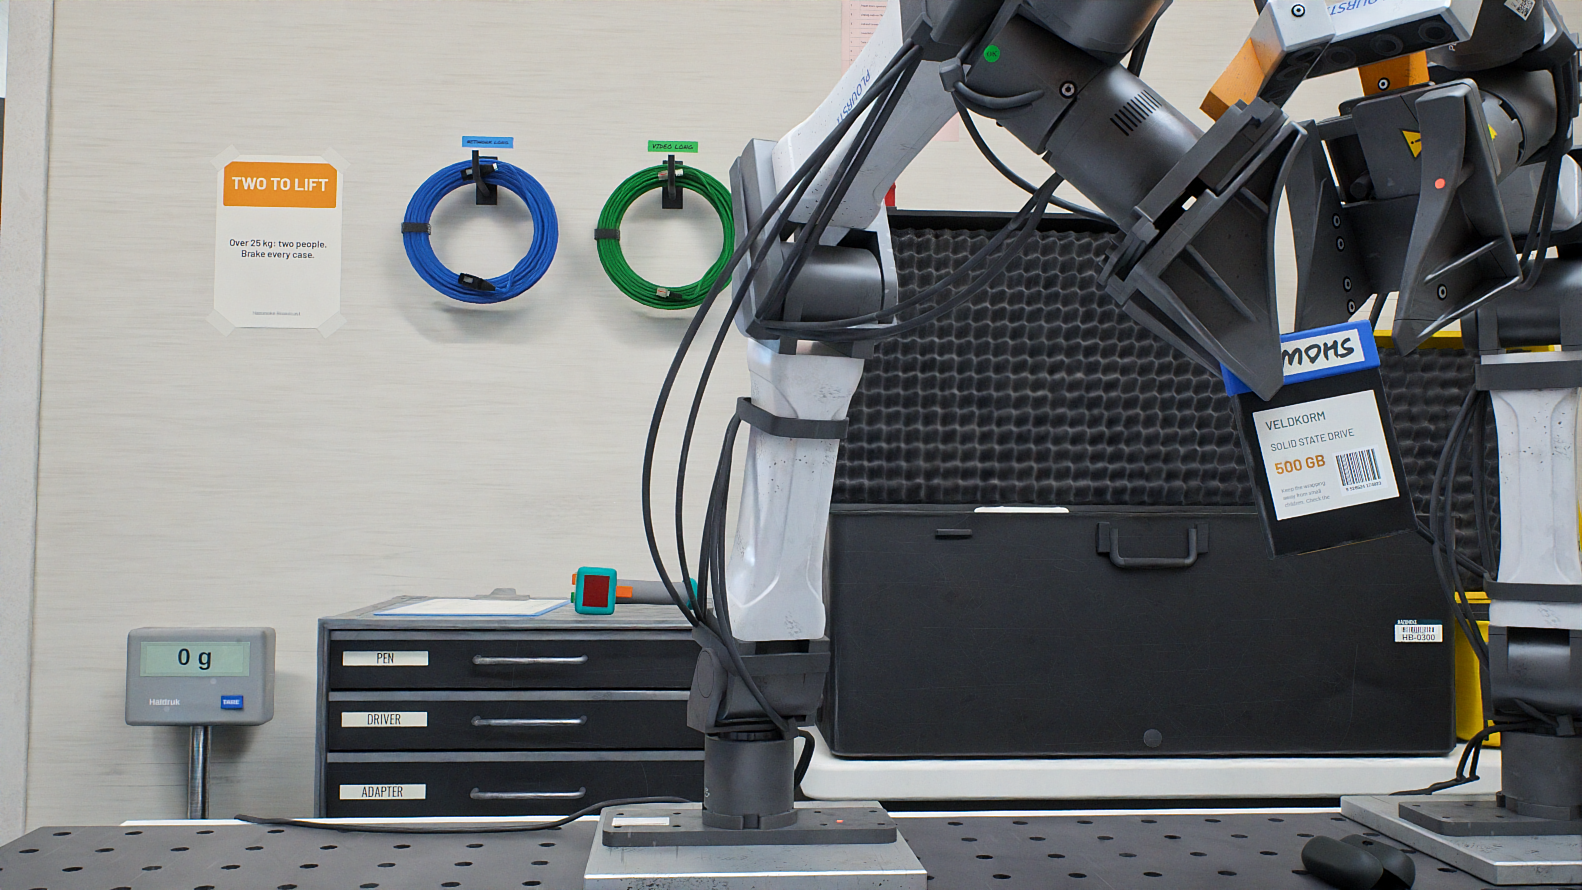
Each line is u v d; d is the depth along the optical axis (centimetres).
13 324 233.3
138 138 237.7
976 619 171.0
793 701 94.0
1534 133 72.3
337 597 235.9
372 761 183.4
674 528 240.4
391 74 241.2
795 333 82.8
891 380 232.0
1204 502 231.6
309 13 240.8
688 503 240.7
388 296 239.1
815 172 72.3
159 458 235.2
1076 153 64.7
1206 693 172.6
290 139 239.4
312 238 238.7
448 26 242.3
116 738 232.3
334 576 236.1
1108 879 91.4
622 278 236.1
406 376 238.6
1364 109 68.7
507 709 185.1
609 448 240.3
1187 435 232.8
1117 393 233.3
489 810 184.3
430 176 235.6
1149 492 230.9
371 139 240.4
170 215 237.4
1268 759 173.1
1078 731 171.3
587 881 85.7
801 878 86.7
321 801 181.7
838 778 167.5
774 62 245.8
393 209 240.0
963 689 170.6
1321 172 70.8
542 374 240.2
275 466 236.4
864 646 169.9
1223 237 63.9
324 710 182.4
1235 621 173.2
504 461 239.0
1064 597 171.8
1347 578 174.3
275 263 238.0
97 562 233.6
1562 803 98.8
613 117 243.4
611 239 236.5
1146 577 172.6
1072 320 237.6
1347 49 68.9
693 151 243.9
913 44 69.9
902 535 170.8
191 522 235.0
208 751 225.1
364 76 240.8
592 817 110.4
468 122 241.6
